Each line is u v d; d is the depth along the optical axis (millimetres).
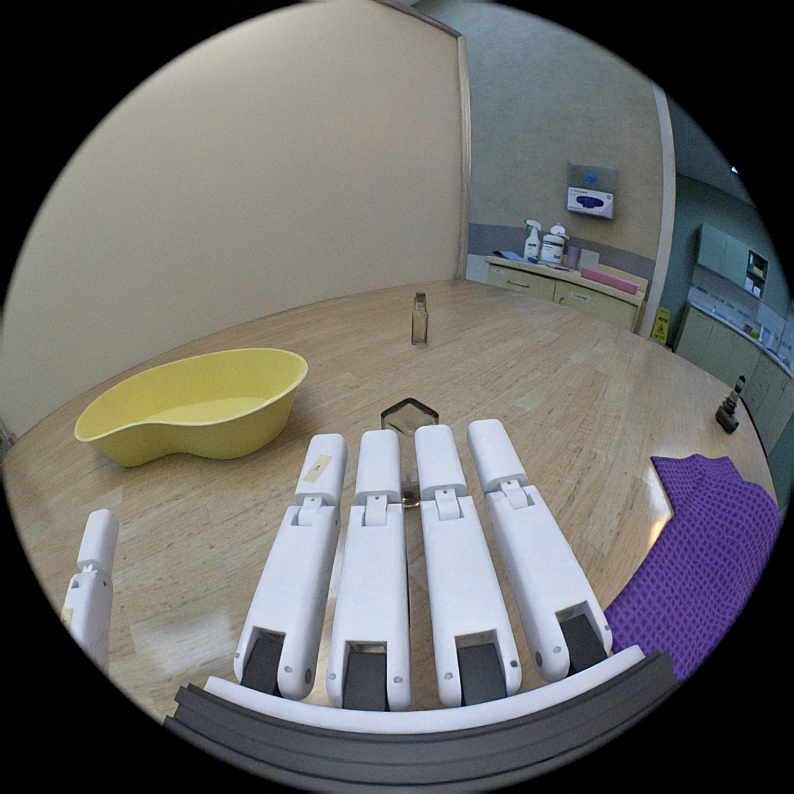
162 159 188
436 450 85
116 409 172
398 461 87
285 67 192
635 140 488
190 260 319
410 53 270
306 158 348
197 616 76
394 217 533
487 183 1279
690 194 1266
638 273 860
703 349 1798
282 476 160
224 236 339
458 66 341
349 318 420
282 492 149
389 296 543
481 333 365
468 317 426
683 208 1483
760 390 963
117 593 65
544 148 891
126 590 70
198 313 371
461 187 596
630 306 682
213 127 209
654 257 755
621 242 864
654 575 80
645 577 81
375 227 518
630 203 720
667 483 129
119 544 92
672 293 2212
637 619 64
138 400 192
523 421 205
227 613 83
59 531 71
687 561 76
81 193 107
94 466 138
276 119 266
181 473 152
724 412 168
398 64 286
